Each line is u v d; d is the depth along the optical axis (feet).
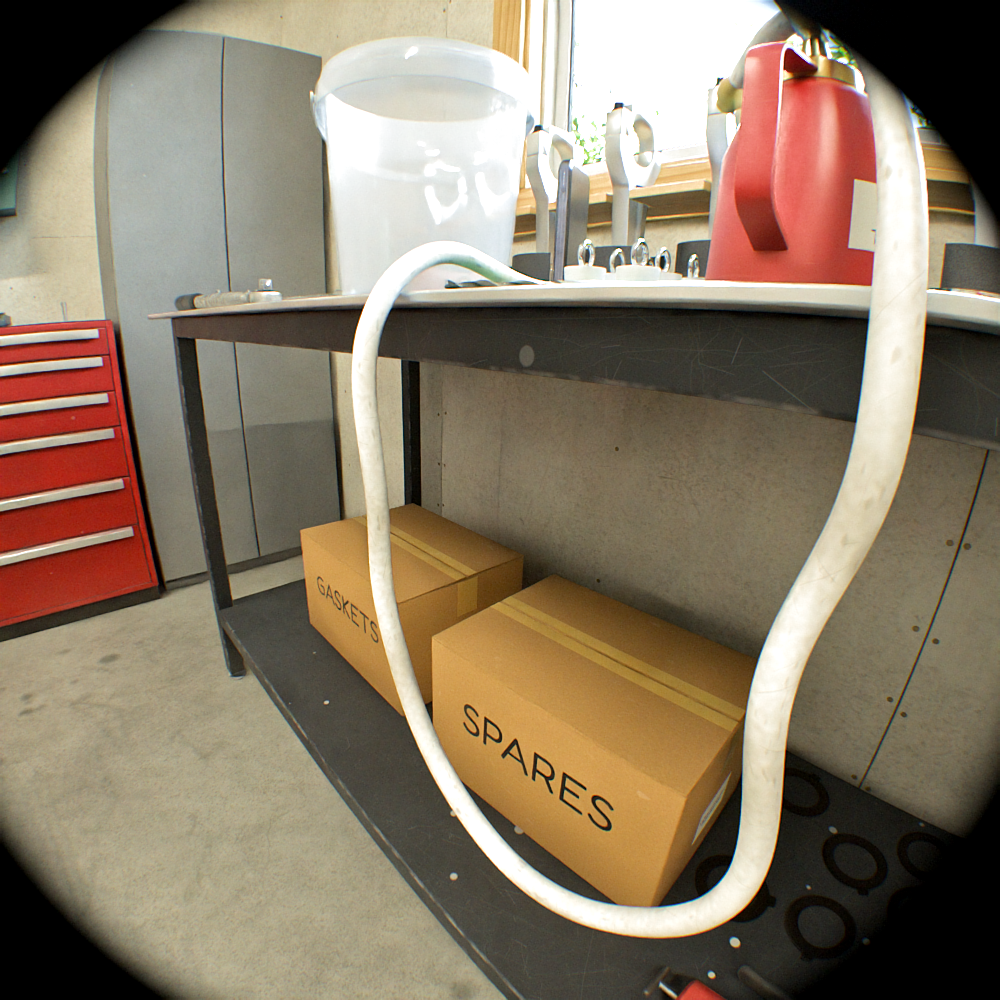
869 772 2.567
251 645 3.619
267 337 2.014
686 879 2.068
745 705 2.040
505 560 3.289
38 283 4.996
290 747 3.631
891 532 2.322
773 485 2.727
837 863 2.073
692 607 3.262
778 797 0.593
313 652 3.579
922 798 2.348
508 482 4.334
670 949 1.778
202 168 4.617
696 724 1.940
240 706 4.000
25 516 4.357
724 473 2.926
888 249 0.415
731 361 0.712
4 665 4.152
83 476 4.629
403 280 1.037
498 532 4.571
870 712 2.527
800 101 0.560
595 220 2.450
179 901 2.460
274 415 5.867
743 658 2.349
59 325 4.152
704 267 1.747
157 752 3.465
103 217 4.561
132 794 3.095
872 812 2.322
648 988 1.548
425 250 1.081
